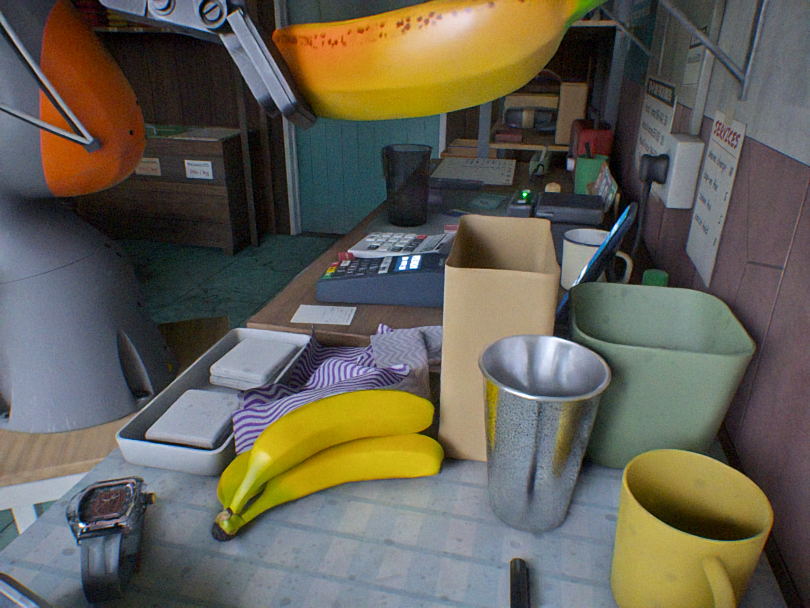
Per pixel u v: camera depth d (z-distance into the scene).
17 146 0.645
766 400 0.470
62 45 0.623
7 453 0.713
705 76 0.731
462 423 0.485
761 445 0.471
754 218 0.538
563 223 0.920
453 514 0.441
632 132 1.387
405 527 0.429
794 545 0.402
